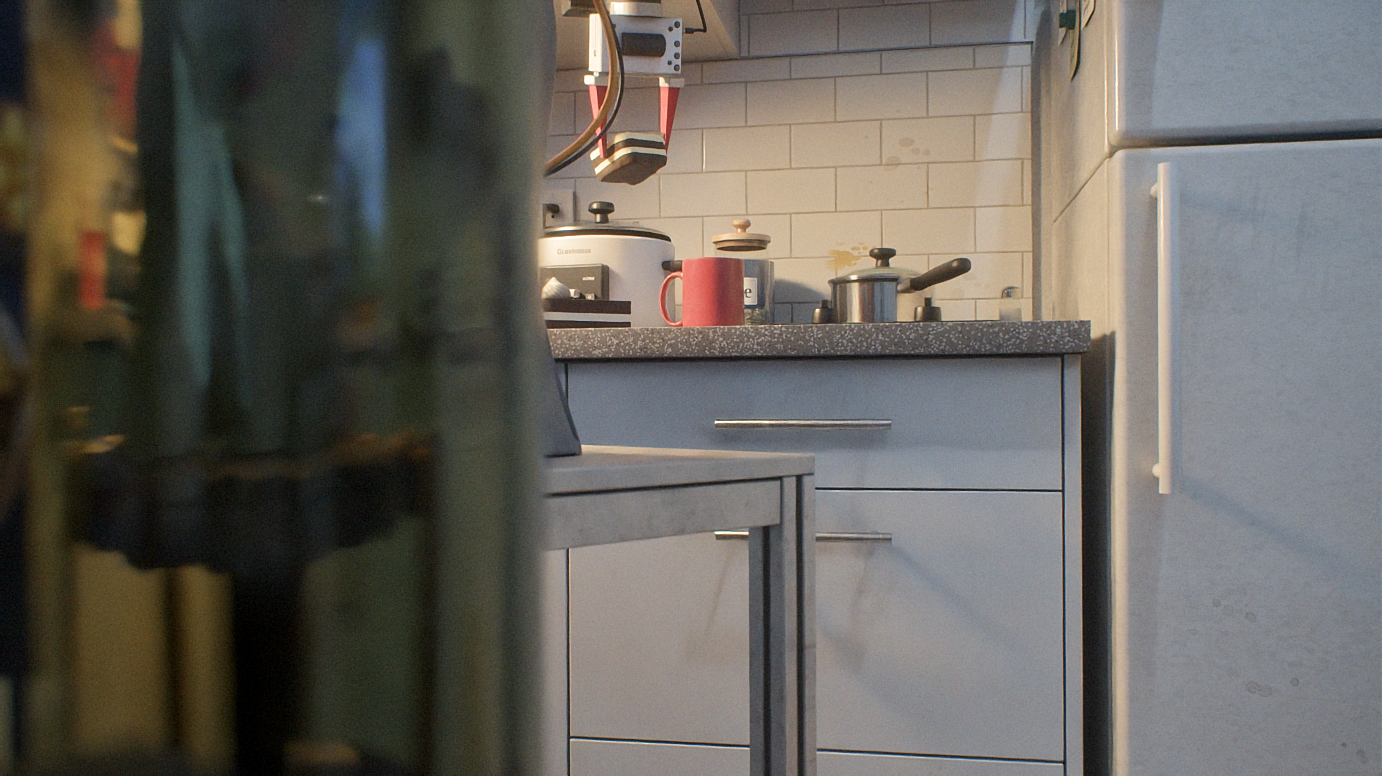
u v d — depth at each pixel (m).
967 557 1.343
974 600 1.342
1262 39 1.247
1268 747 1.246
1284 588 1.243
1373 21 1.227
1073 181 1.603
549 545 0.778
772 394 1.385
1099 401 1.389
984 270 1.915
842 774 1.370
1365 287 1.228
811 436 1.377
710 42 1.900
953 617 1.346
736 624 1.393
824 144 1.964
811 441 1.377
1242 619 1.251
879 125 1.947
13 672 0.208
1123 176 1.274
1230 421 1.253
